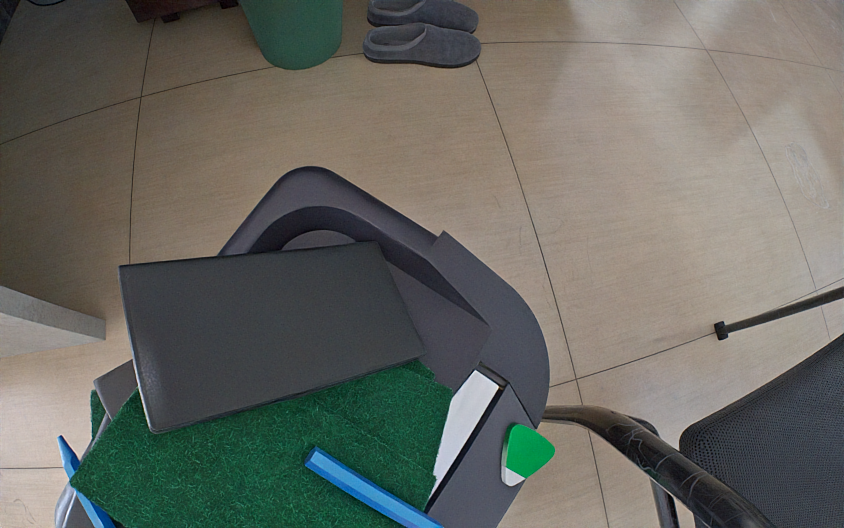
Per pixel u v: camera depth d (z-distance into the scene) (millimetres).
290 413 220
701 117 973
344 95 869
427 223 800
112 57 856
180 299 198
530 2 1024
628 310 790
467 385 298
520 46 964
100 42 868
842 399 315
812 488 285
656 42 1042
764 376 778
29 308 472
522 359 313
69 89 819
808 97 1099
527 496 671
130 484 163
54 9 900
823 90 1136
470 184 833
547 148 879
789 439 298
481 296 304
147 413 162
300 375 217
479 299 303
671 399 745
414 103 878
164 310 190
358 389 252
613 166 886
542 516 662
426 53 876
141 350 174
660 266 826
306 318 237
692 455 303
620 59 996
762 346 799
